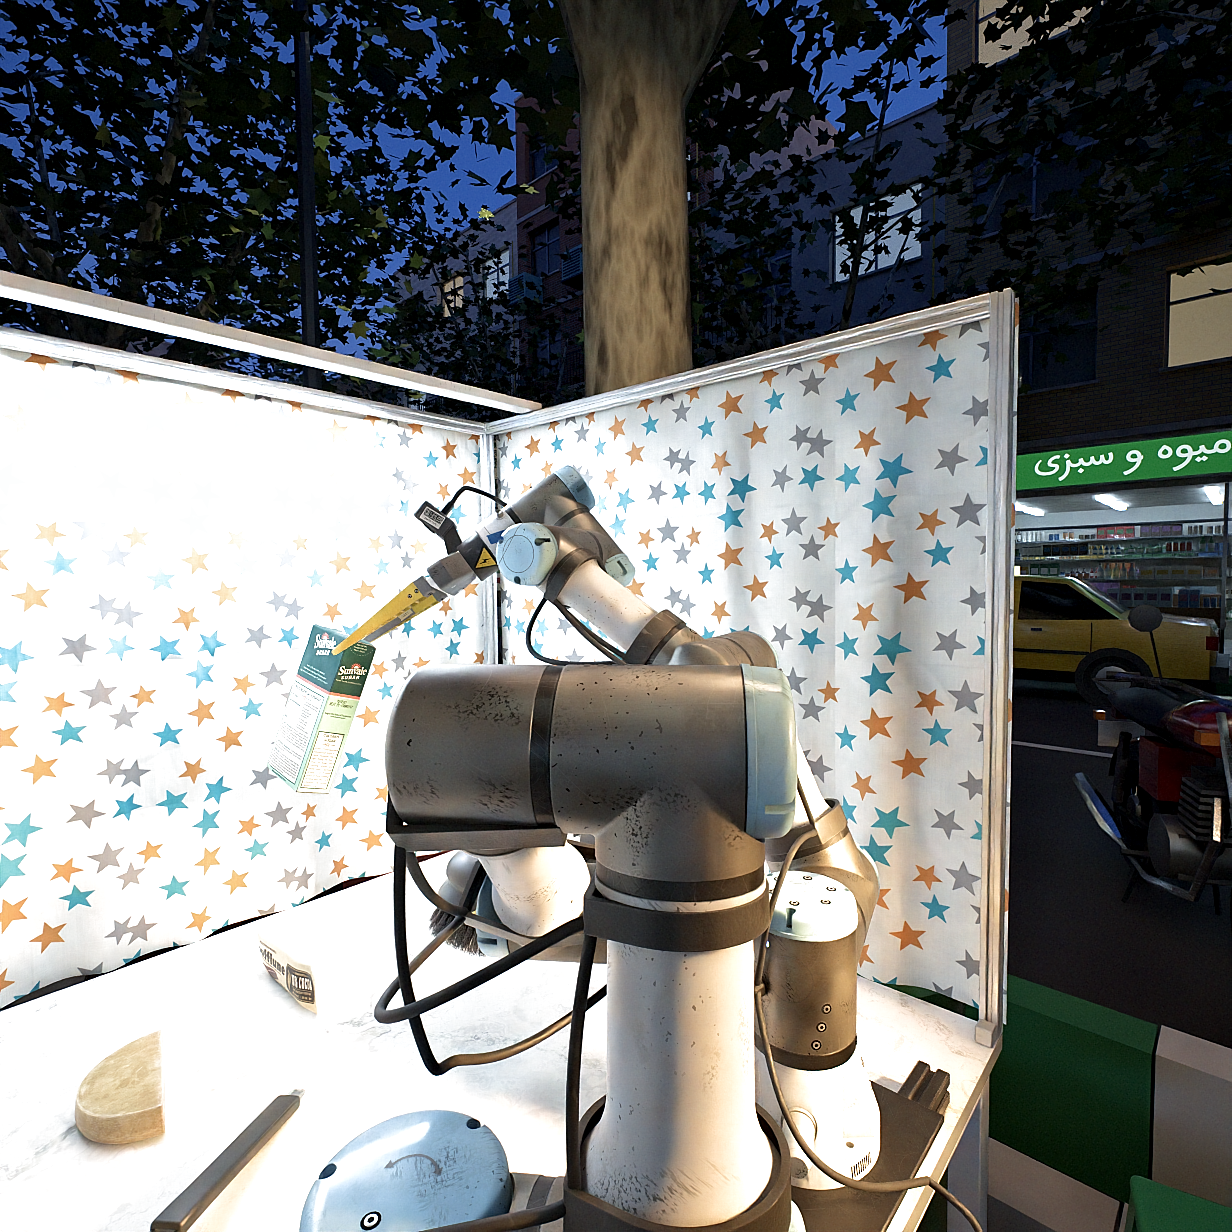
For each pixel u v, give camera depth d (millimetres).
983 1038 739
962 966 813
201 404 972
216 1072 710
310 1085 691
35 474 843
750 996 286
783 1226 270
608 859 283
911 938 846
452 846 300
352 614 1153
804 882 595
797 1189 527
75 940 886
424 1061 337
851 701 876
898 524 827
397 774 282
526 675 298
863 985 851
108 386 890
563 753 275
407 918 1032
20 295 705
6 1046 754
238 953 939
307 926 1011
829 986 540
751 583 974
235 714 1016
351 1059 728
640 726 274
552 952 443
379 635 832
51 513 855
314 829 1108
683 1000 269
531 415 1210
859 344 820
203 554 978
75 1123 645
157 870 947
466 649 1327
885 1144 568
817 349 851
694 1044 269
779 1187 273
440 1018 795
